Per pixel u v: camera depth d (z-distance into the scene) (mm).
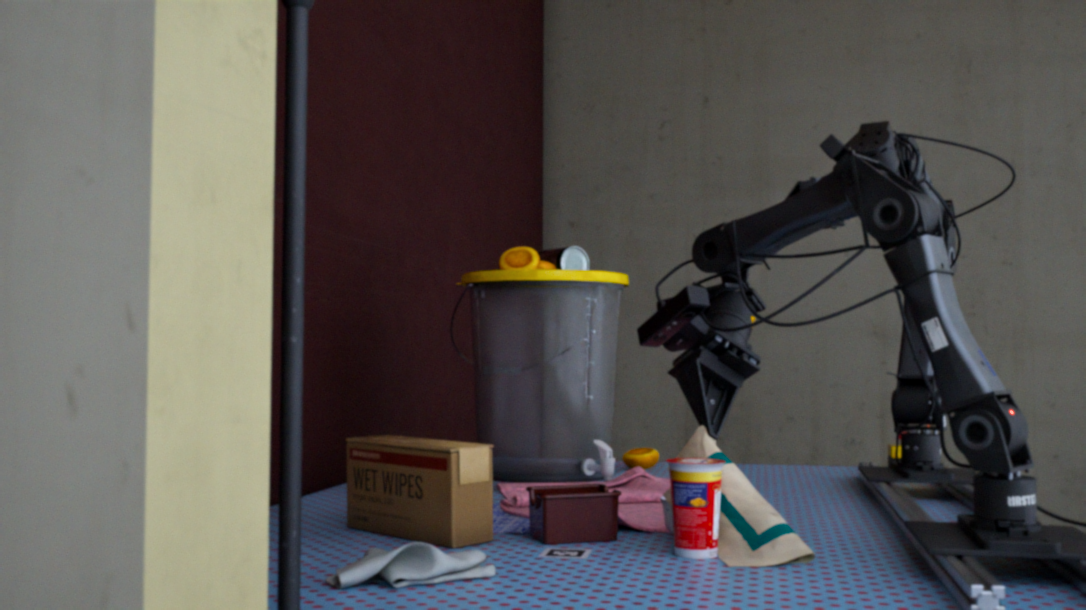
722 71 3960
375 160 2234
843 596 1043
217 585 515
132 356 445
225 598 523
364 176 2170
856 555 1256
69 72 404
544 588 1074
